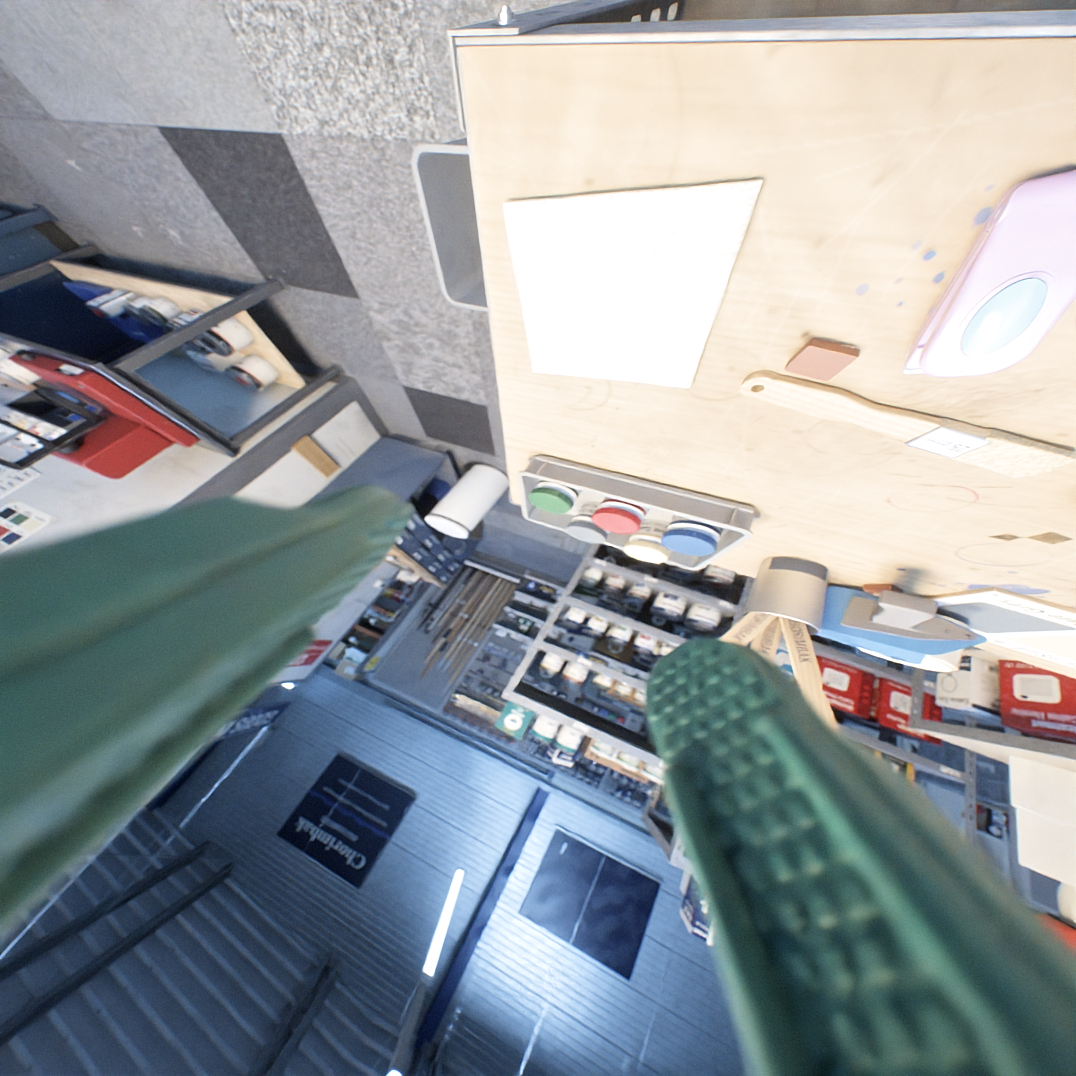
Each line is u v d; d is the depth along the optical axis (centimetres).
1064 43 12.2
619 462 44.6
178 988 364.9
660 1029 413.0
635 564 233.7
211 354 168.7
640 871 481.1
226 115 97.3
